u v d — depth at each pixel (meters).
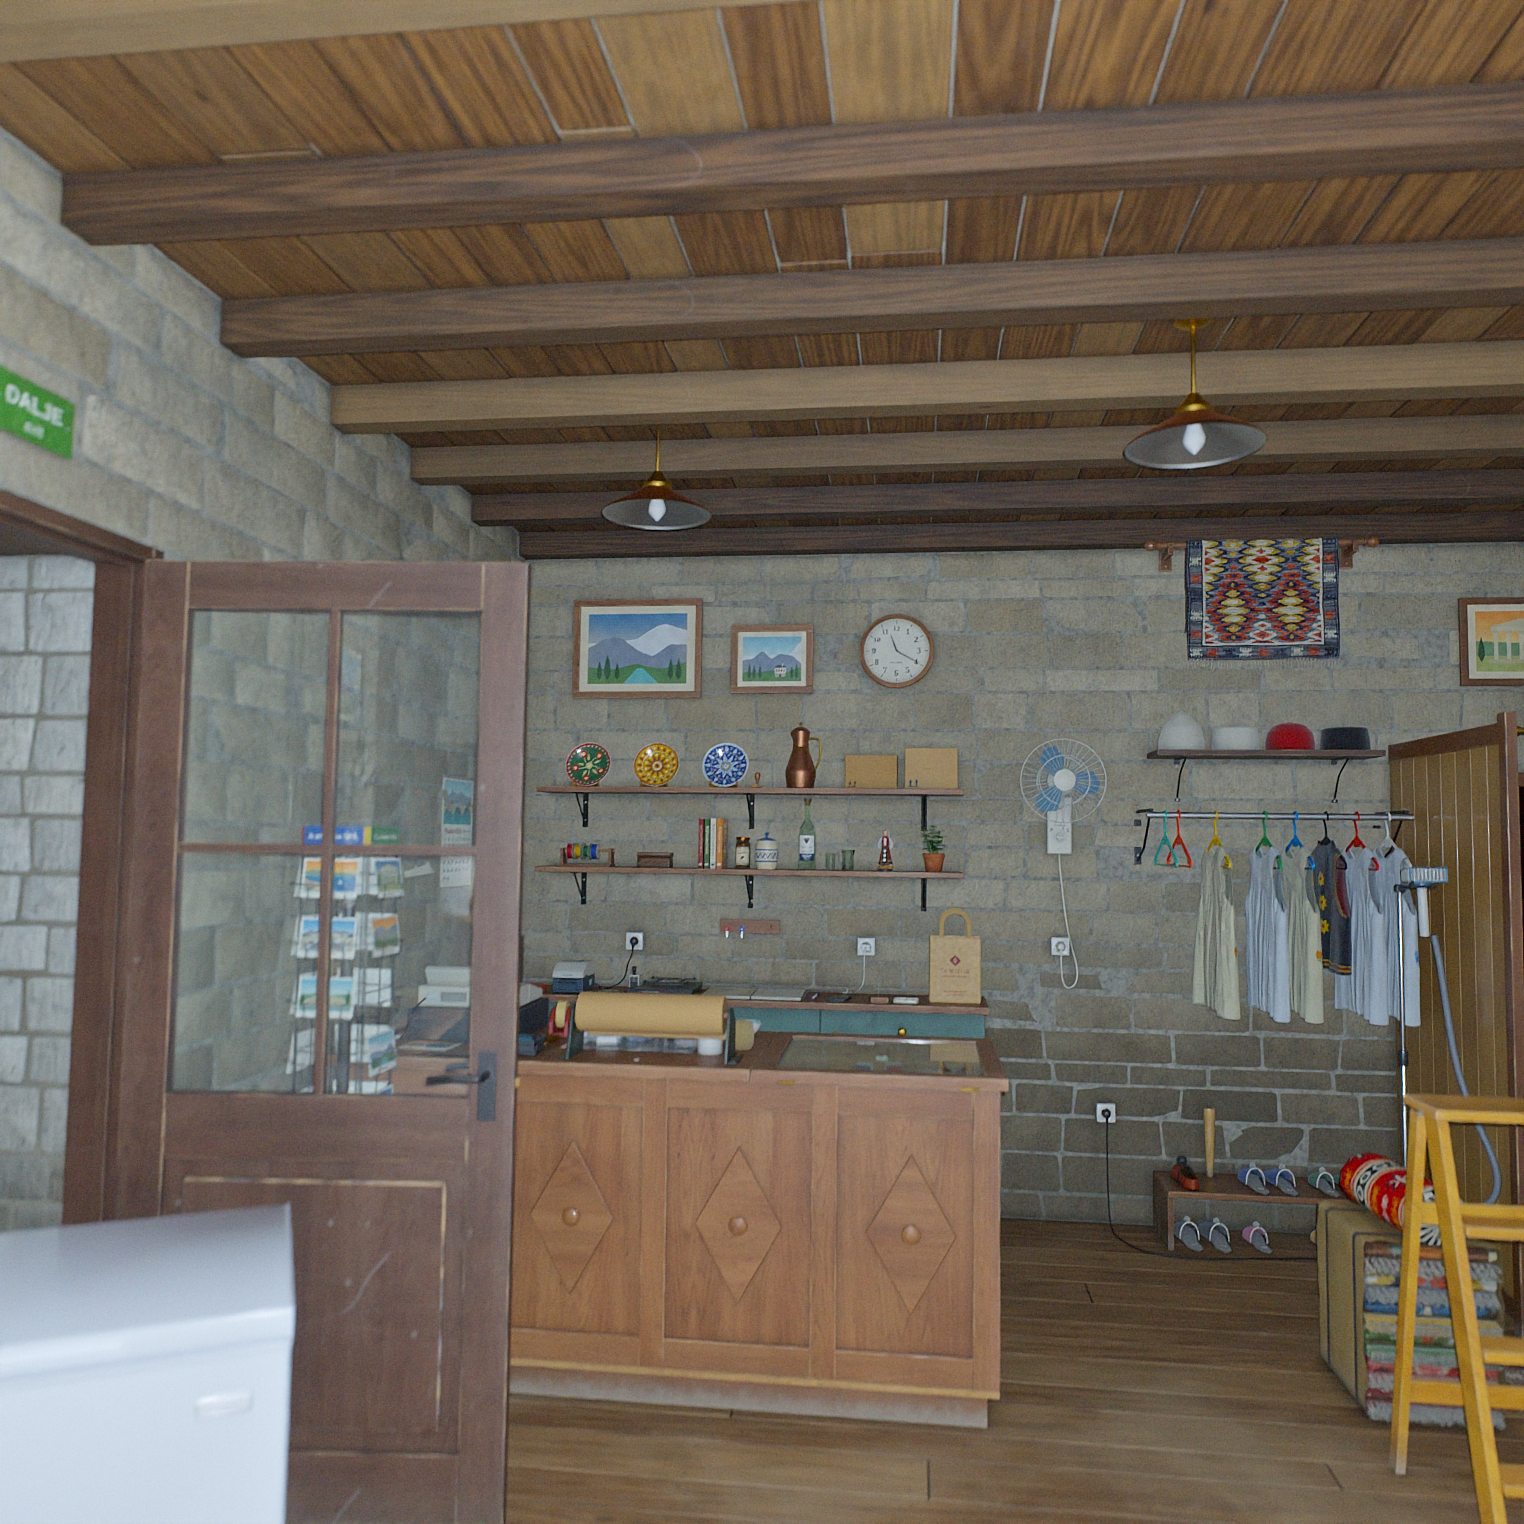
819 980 4.953
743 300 2.776
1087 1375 3.385
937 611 4.994
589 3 1.737
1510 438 3.602
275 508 3.194
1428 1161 4.351
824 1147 3.127
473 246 2.662
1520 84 2.044
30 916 2.710
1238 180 2.179
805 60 2.014
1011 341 3.129
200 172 2.354
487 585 2.630
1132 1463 2.906
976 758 4.934
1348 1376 3.278
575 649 5.165
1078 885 4.847
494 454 4.012
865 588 5.038
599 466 3.962
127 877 2.651
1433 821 4.322
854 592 5.042
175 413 2.765
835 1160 3.121
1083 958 4.824
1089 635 4.906
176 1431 1.635
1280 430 3.690
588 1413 3.124
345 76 2.071
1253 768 4.790
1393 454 3.677
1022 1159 4.802
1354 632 4.777
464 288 2.866
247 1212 2.127
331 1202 2.554
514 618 2.624
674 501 3.685
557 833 5.138
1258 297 2.626
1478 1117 2.624
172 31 1.809
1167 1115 4.745
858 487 4.411
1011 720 4.924
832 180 2.196
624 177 2.240
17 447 2.278
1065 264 2.686
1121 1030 4.789
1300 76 2.038
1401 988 3.882
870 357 3.245
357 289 2.879
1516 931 3.722
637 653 5.142
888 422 3.746
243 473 3.047
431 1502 2.504
